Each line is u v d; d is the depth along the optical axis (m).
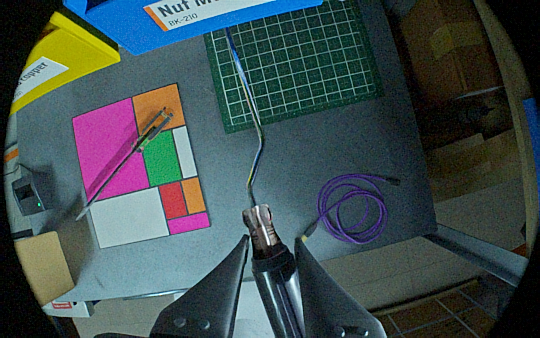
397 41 0.552
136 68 0.433
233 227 0.433
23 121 0.447
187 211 0.431
